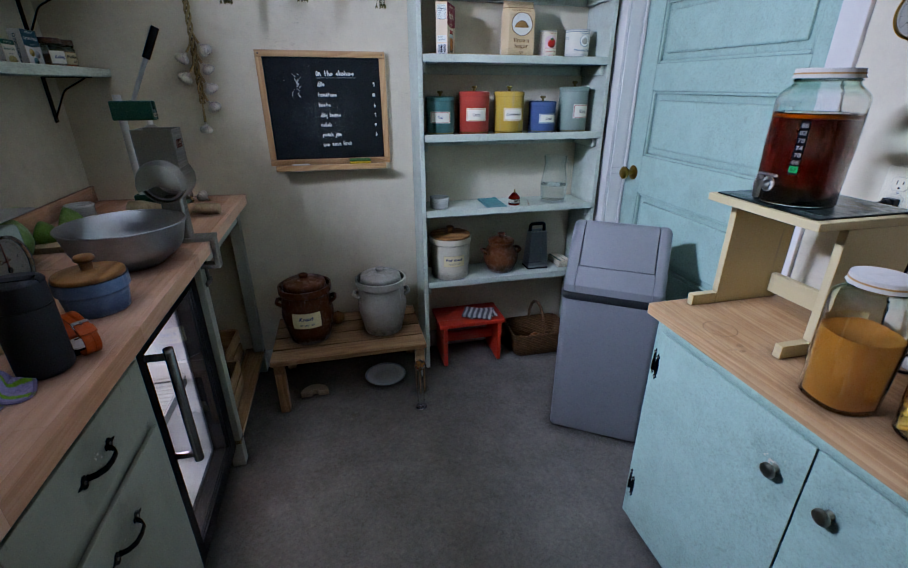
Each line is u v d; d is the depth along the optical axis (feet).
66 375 2.478
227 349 6.556
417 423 6.433
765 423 2.976
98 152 6.009
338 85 6.352
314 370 7.619
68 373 2.495
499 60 6.072
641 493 4.429
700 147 5.553
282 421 6.462
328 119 6.486
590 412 6.088
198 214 5.557
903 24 3.214
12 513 1.785
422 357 6.844
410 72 6.447
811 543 2.741
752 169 4.918
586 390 5.984
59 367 2.454
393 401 6.879
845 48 3.597
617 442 6.103
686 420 3.707
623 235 5.543
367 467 5.690
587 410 6.092
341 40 6.191
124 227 4.265
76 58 5.350
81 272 3.057
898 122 3.349
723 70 5.096
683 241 5.988
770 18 4.518
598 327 5.597
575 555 4.632
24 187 4.878
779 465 2.904
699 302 3.901
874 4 3.413
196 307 4.576
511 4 6.186
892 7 3.317
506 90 6.973
